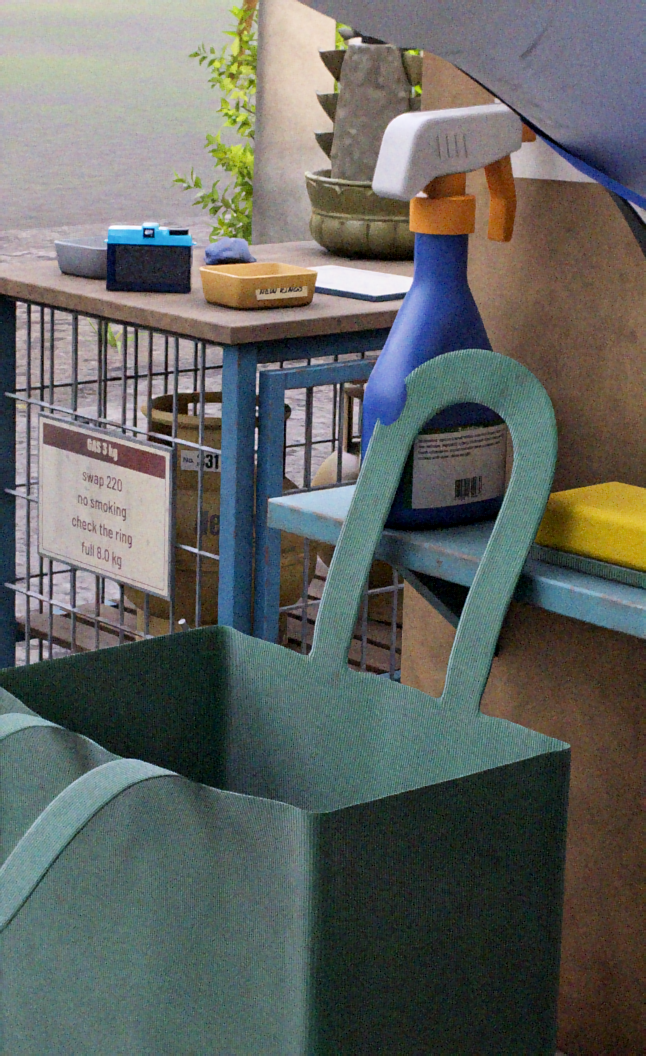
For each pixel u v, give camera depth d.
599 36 0.846
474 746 1.255
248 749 1.375
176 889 1.198
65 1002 1.267
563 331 1.379
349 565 1.328
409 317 1.338
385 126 3.449
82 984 1.257
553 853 1.205
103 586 3.502
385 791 1.299
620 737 1.385
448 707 1.269
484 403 1.298
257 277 3.013
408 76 3.446
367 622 3.447
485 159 1.337
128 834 1.219
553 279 1.379
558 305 1.379
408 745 1.289
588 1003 1.428
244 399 2.962
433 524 1.346
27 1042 1.299
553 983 1.221
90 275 3.237
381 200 3.439
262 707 1.364
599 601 1.230
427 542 1.320
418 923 1.155
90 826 1.243
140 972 1.221
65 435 3.214
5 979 1.305
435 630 1.483
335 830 1.110
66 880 1.261
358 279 3.237
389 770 1.298
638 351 1.341
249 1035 1.164
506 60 0.833
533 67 0.840
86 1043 1.261
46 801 1.265
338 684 1.323
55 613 3.450
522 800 1.185
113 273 3.140
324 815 1.104
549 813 1.198
